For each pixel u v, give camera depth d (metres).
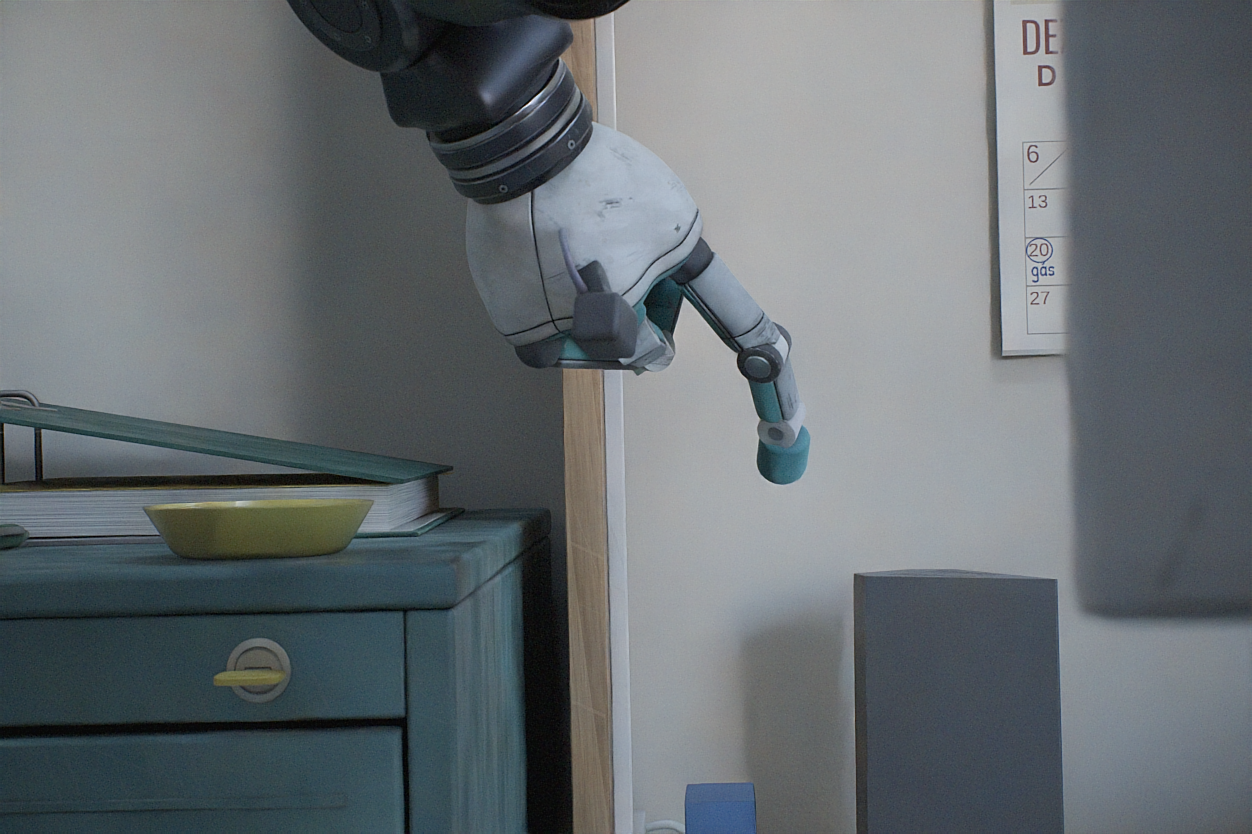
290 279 1.512
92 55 1.518
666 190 0.974
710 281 0.981
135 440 1.131
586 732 1.204
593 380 1.205
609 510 1.243
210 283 1.514
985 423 1.496
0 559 1.019
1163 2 0.309
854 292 1.500
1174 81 0.309
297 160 1.513
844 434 1.499
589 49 1.206
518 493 1.506
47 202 1.518
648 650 1.503
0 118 1.519
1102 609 0.312
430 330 1.509
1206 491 0.308
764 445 1.025
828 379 1.500
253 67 1.514
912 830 1.354
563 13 0.860
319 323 1.511
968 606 1.334
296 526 0.961
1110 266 0.310
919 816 1.351
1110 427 0.310
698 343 1.503
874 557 1.498
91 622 0.914
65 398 1.517
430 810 0.908
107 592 0.911
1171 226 0.309
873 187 1.500
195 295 1.514
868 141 1.500
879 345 1.499
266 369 1.513
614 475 1.243
